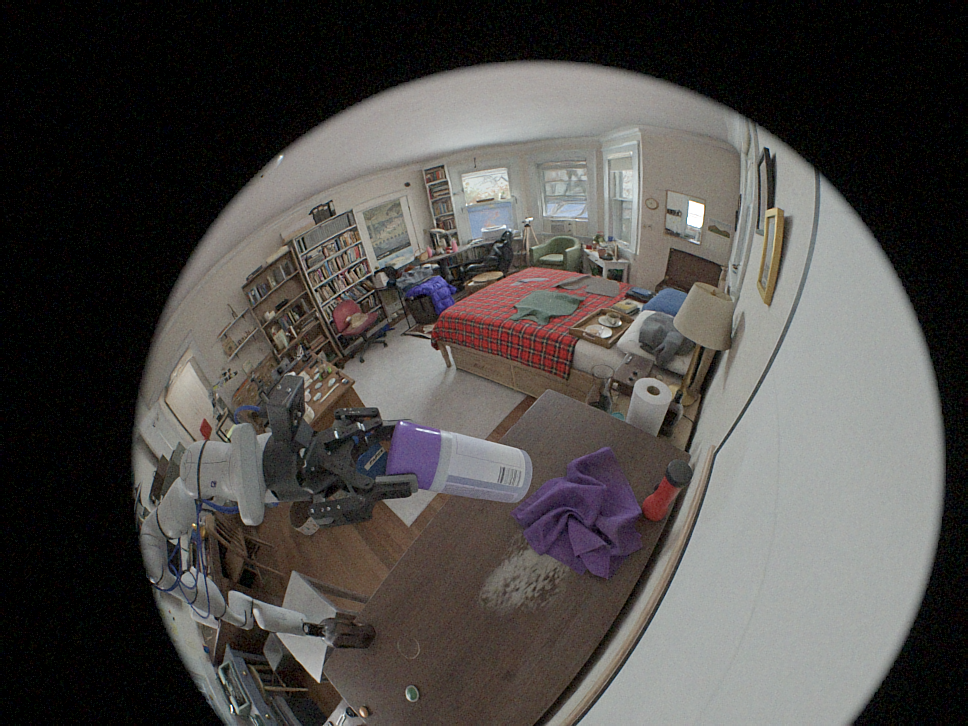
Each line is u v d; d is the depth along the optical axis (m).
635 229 2.146
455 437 0.249
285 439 0.148
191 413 1.348
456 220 2.847
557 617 0.488
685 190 1.306
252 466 0.133
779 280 0.242
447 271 3.263
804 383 0.139
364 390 2.343
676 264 1.975
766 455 0.195
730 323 0.644
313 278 1.815
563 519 0.567
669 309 1.510
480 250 3.419
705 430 0.741
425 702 0.377
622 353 1.369
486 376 2.130
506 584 0.533
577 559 0.551
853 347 0.060
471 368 2.161
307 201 0.927
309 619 0.546
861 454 0.055
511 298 1.872
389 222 2.295
